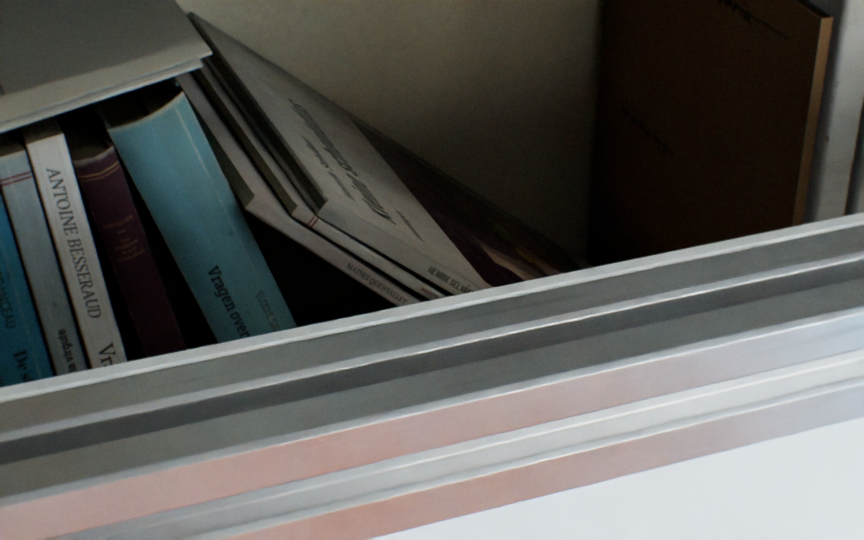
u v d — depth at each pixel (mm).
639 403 468
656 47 894
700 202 882
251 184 694
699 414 468
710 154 863
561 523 525
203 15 861
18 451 419
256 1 869
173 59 650
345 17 893
